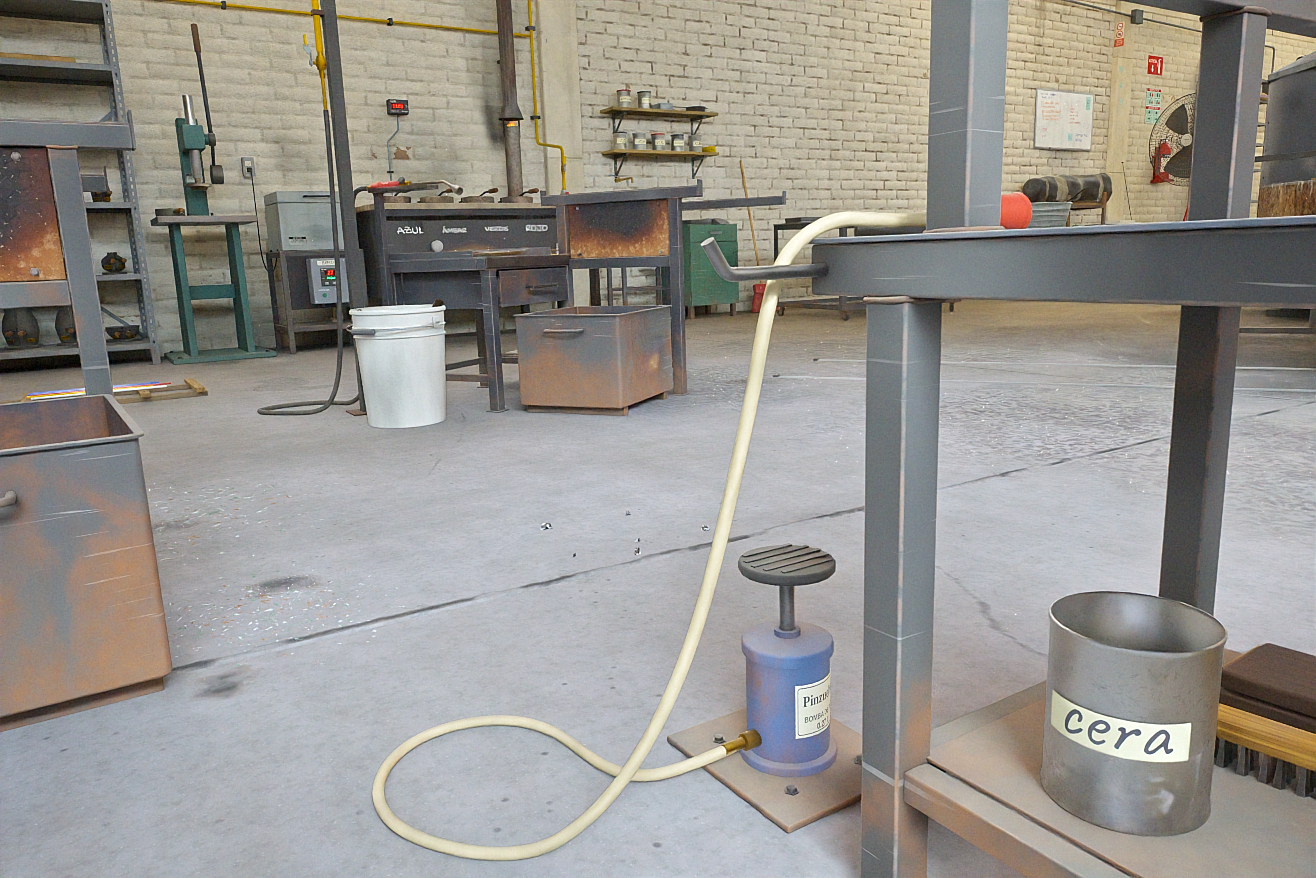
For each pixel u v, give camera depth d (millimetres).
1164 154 9734
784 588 913
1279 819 621
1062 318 6119
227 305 5817
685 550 1631
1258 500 1813
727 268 632
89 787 946
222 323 5817
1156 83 10683
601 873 787
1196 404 875
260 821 877
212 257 5730
